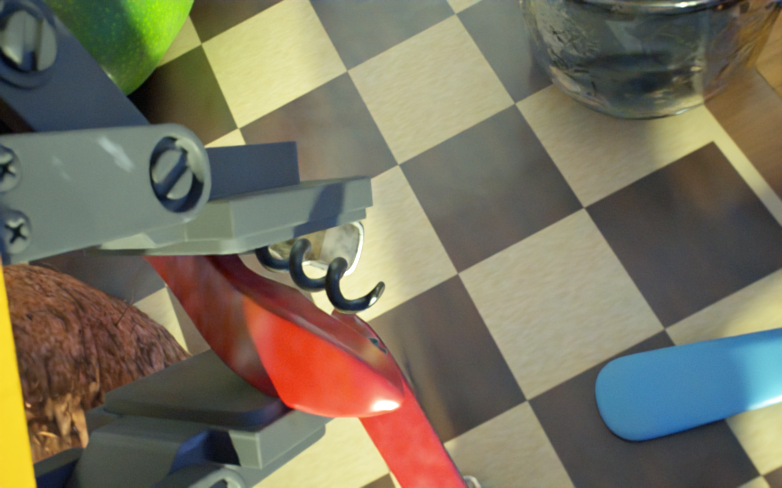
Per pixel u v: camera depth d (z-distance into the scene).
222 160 0.108
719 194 0.230
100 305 0.169
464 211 0.246
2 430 0.063
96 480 0.101
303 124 0.272
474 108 0.260
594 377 0.218
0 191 0.072
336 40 0.283
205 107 0.284
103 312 0.167
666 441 0.207
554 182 0.243
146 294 0.259
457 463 0.217
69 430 0.142
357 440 0.225
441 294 0.237
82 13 0.244
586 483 0.207
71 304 0.163
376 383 0.102
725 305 0.217
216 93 0.286
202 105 0.285
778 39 0.246
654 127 0.243
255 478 0.113
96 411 0.115
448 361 0.228
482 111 0.259
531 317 0.228
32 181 0.075
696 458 0.204
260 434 0.101
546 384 0.220
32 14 0.081
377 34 0.280
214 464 0.105
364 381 0.103
